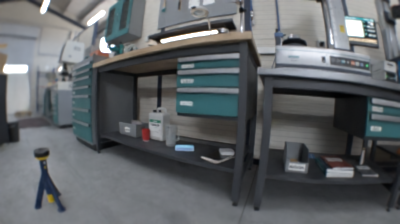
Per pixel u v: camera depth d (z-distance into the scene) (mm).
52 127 2404
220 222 735
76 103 1726
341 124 885
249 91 963
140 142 1386
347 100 794
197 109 976
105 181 1010
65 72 2506
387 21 534
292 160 953
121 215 702
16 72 3402
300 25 1246
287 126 1378
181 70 1013
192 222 731
